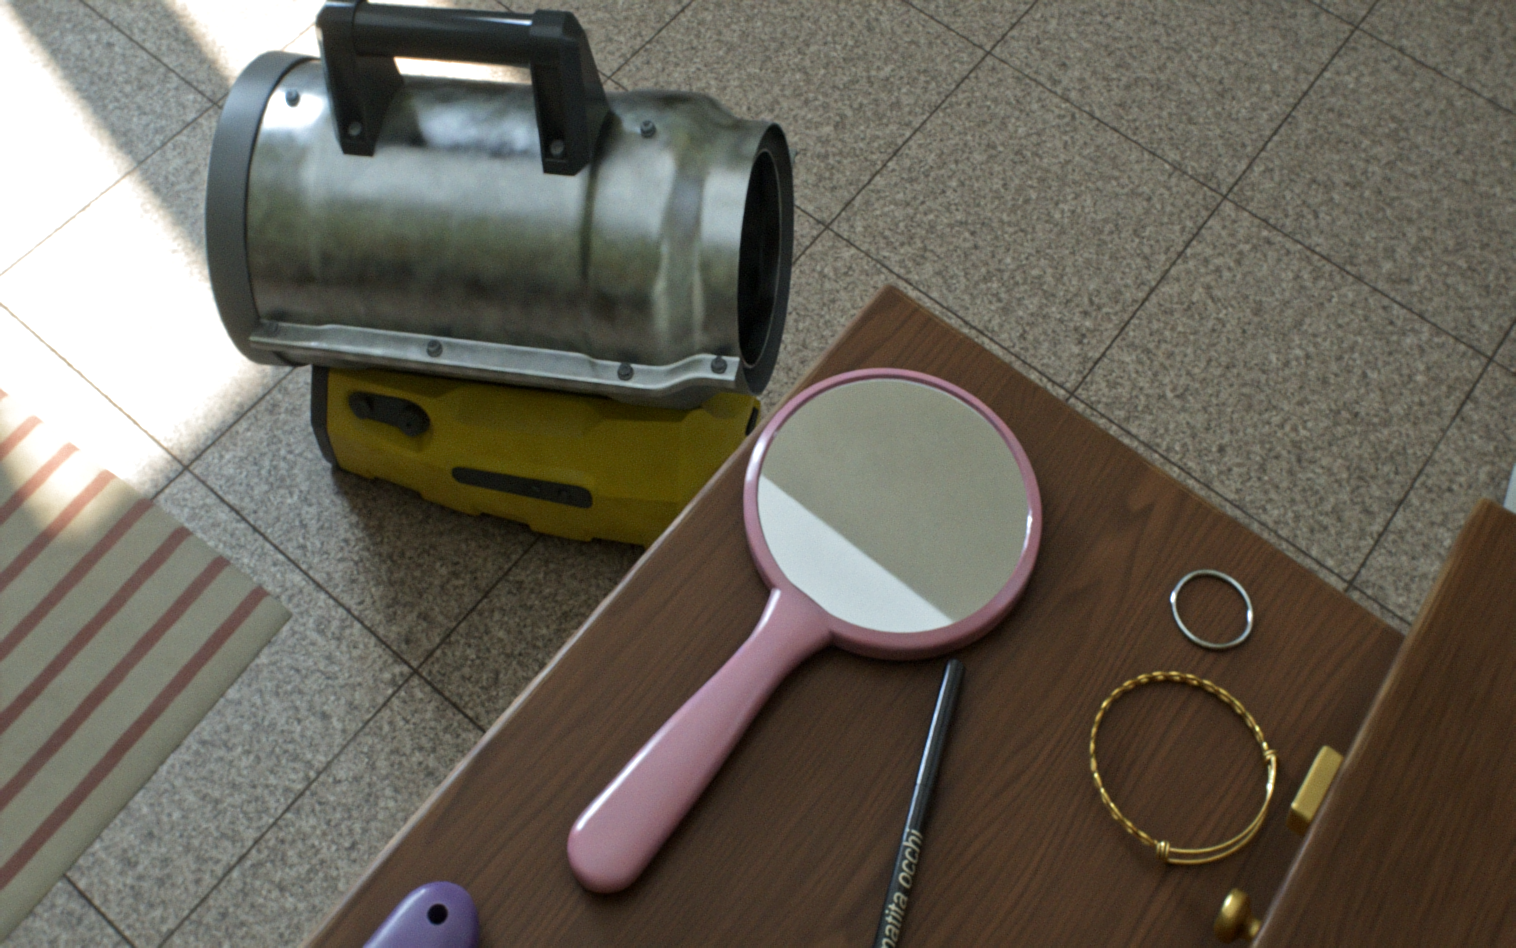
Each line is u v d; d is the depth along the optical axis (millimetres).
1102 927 648
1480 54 2222
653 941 641
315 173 1615
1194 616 718
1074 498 747
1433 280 2024
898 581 711
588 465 1697
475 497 1768
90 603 1753
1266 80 2189
